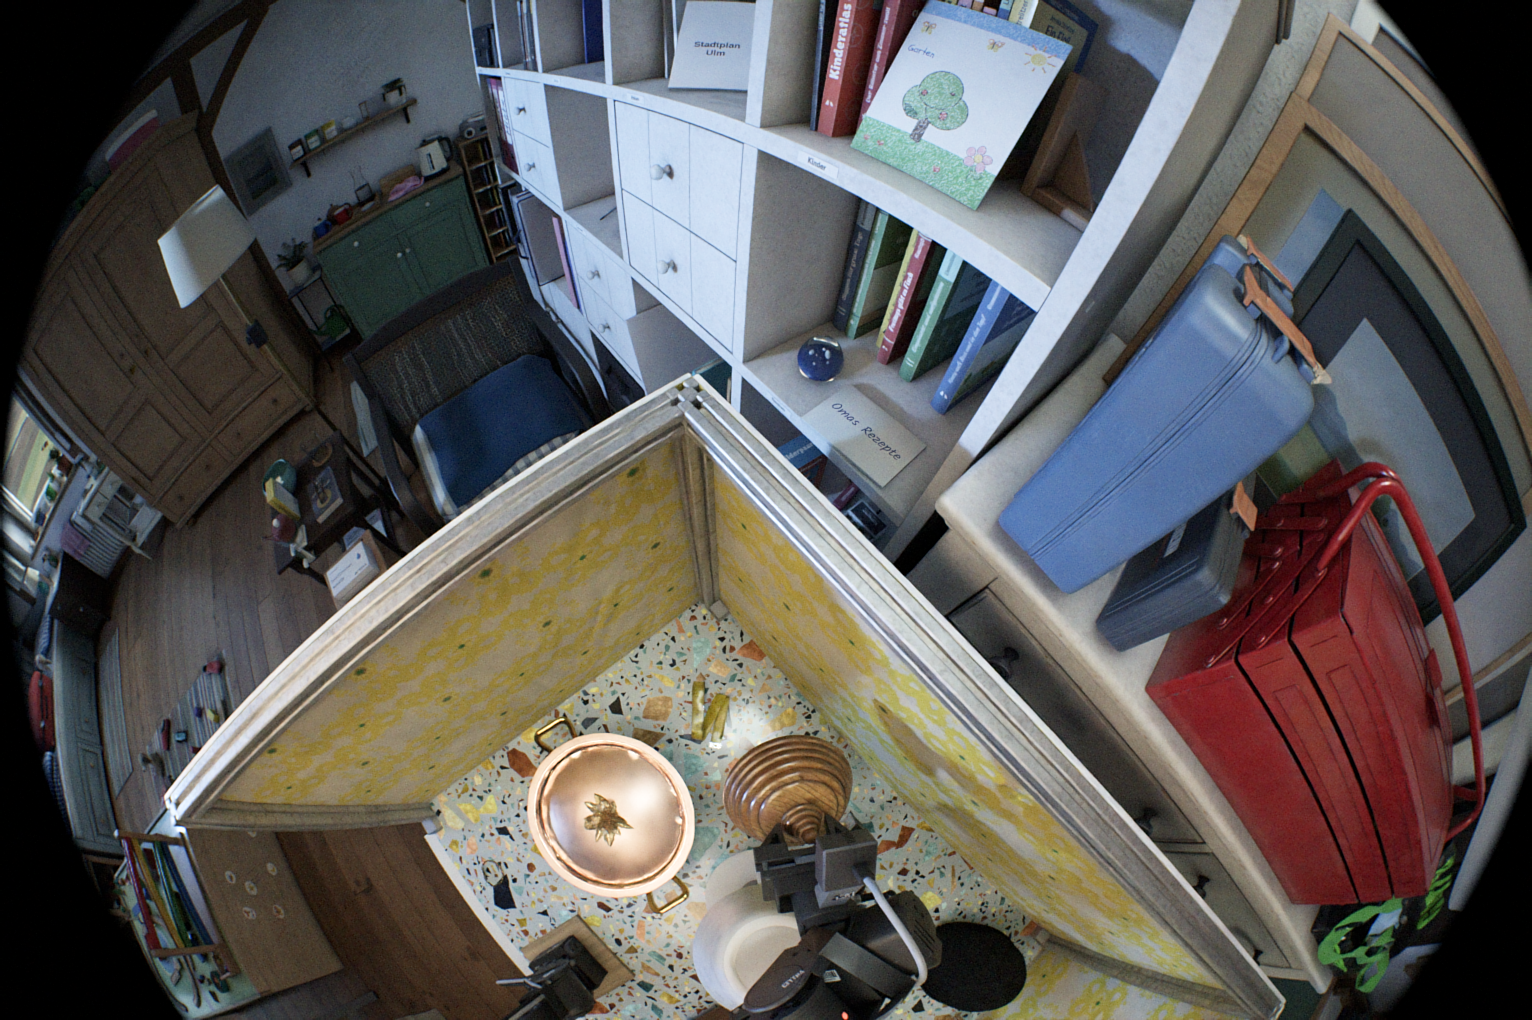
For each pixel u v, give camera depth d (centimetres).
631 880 57.9
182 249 35.3
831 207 53.8
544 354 166.0
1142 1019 27.5
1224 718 25.3
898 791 73.9
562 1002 37.0
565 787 62.8
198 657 106.6
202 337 96.1
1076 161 34.0
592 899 60.8
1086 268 24.7
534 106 69.1
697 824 70.5
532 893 59.1
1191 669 27.6
